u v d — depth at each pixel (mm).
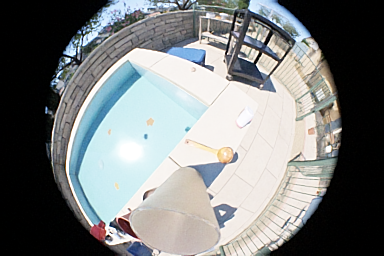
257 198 653
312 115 996
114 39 526
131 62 713
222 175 790
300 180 560
